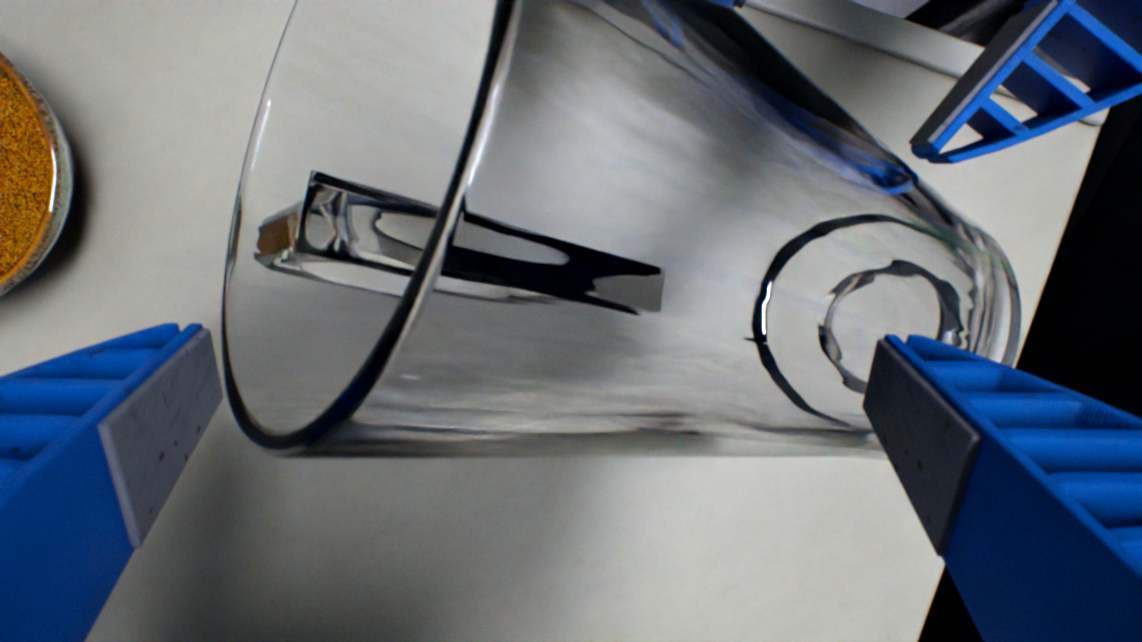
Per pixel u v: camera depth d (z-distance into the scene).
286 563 0.293
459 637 0.297
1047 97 0.138
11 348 0.284
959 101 0.137
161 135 0.280
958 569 0.091
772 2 0.280
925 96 0.289
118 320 0.284
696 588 0.299
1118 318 0.779
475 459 0.292
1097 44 0.131
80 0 0.276
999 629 0.083
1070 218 0.789
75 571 0.081
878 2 1.067
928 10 0.533
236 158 0.282
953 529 0.092
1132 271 0.777
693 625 0.300
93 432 0.084
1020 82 0.141
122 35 0.278
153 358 0.099
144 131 0.280
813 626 0.301
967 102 0.136
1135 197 0.772
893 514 0.299
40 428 0.084
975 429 0.088
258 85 0.280
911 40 0.282
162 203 0.282
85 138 0.280
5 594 0.071
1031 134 0.135
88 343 0.285
